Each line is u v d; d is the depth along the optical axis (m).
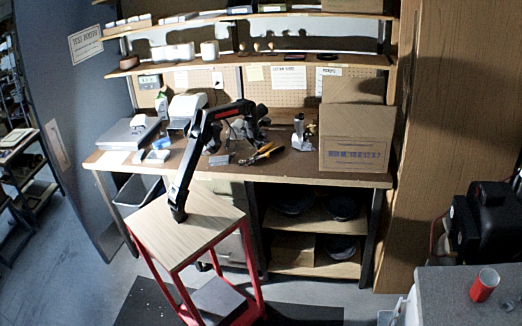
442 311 0.834
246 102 1.297
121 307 1.750
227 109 1.227
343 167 1.451
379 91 1.562
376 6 1.364
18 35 1.015
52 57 1.324
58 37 1.326
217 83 1.907
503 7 0.877
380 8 1.368
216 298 1.615
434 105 1.158
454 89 1.106
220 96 1.997
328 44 1.766
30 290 1.689
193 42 1.837
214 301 1.598
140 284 1.930
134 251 2.080
